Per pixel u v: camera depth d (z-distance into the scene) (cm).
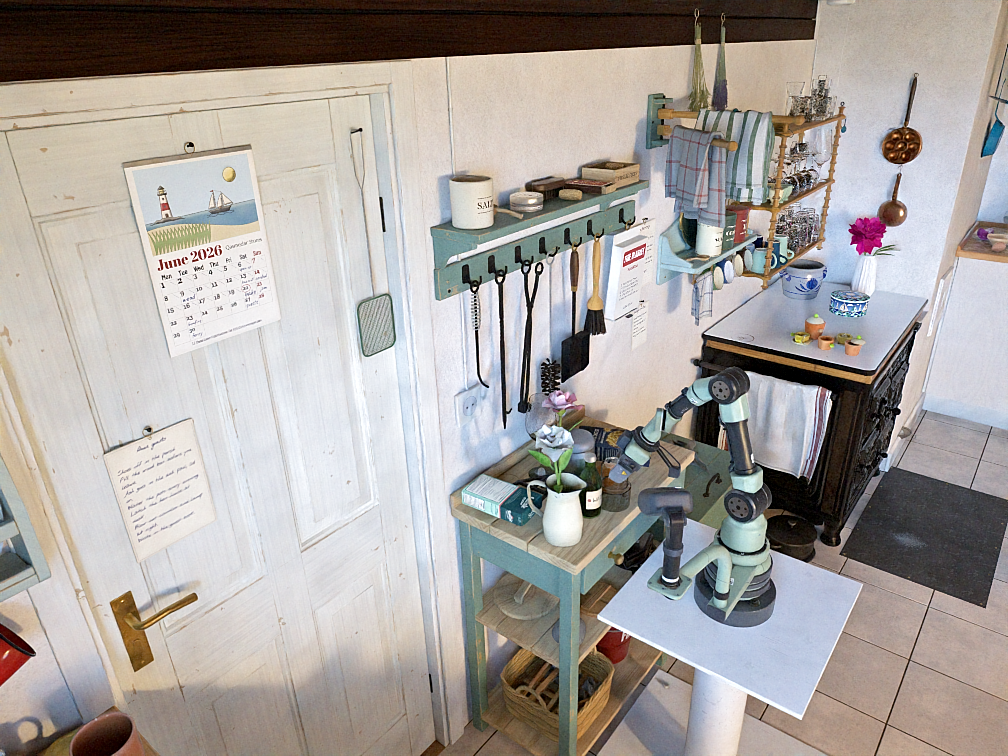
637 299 218.3
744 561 151.4
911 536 284.2
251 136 115.1
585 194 173.3
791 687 140.7
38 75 88.2
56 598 104.0
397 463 163.3
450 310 159.3
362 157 132.2
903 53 283.6
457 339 163.9
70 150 95.1
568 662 171.3
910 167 296.5
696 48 214.7
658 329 248.5
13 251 92.8
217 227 113.8
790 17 276.8
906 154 294.8
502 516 166.9
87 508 109.2
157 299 109.0
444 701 199.5
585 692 212.5
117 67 95.0
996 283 329.6
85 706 112.0
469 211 142.0
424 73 135.9
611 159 196.7
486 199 142.2
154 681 126.4
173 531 121.2
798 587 166.2
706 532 185.8
